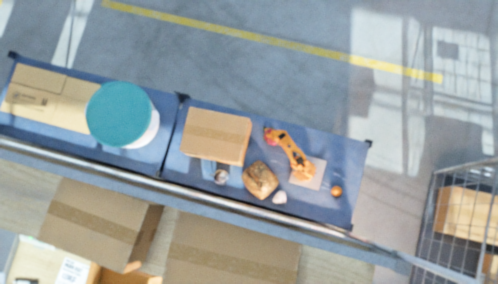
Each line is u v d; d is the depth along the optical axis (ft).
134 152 6.887
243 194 6.628
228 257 3.828
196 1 10.649
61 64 10.657
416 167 9.522
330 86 9.998
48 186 4.761
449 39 9.957
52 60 10.696
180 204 3.501
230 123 6.299
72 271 6.803
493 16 9.964
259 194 6.422
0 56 10.834
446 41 9.954
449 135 9.582
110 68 10.531
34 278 6.837
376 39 10.101
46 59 10.714
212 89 10.223
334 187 6.414
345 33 10.189
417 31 10.052
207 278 3.813
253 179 6.378
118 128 6.258
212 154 6.242
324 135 6.682
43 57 10.731
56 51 10.729
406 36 10.054
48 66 7.270
